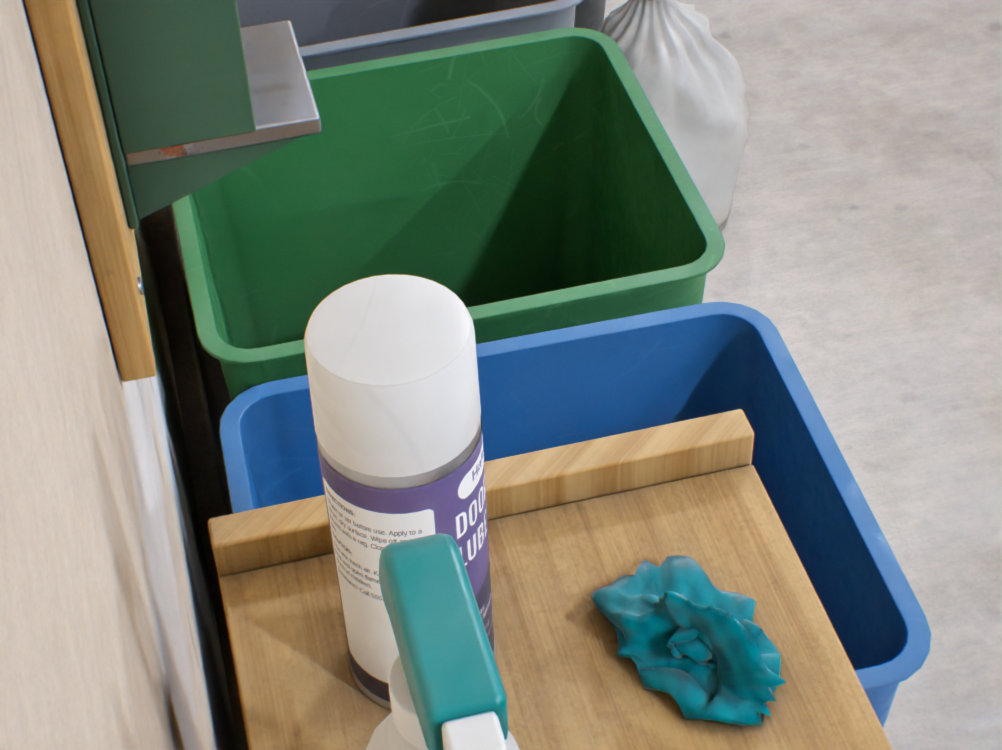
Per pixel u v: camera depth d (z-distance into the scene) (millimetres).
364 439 641
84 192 846
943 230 2381
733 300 2292
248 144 936
